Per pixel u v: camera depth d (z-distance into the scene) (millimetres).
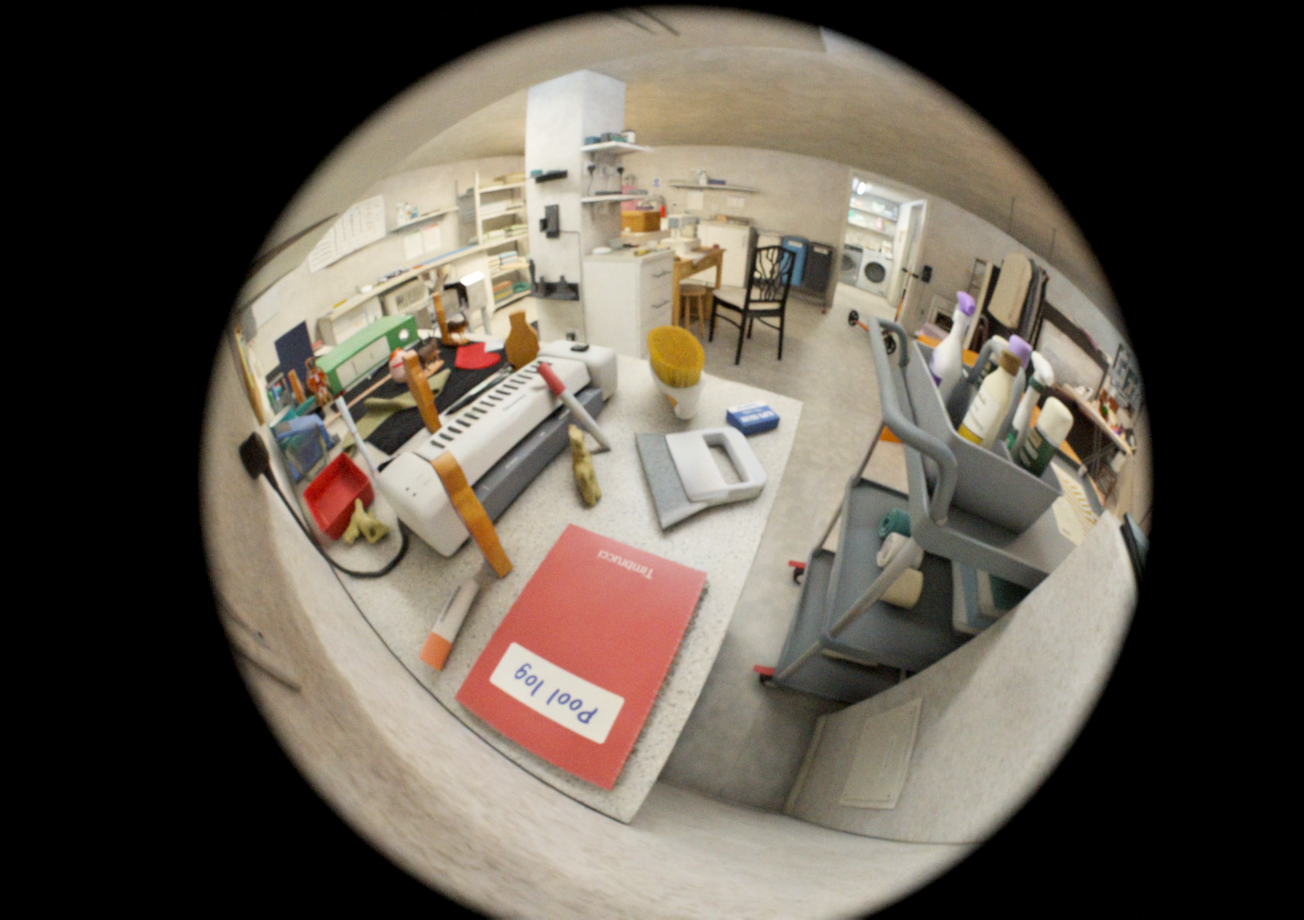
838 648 607
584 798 178
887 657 564
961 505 390
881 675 854
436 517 279
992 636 338
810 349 2822
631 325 1769
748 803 702
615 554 328
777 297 4002
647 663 256
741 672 1027
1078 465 496
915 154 1265
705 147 3031
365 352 632
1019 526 348
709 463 408
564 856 76
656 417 503
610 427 484
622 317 1755
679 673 261
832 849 205
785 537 1421
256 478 143
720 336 2860
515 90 130
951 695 368
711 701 956
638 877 78
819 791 583
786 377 2397
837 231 3233
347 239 1495
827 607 672
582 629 273
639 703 232
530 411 390
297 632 80
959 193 1647
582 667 249
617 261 1537
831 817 447
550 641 262
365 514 329
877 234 4891
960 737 282
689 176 3416
